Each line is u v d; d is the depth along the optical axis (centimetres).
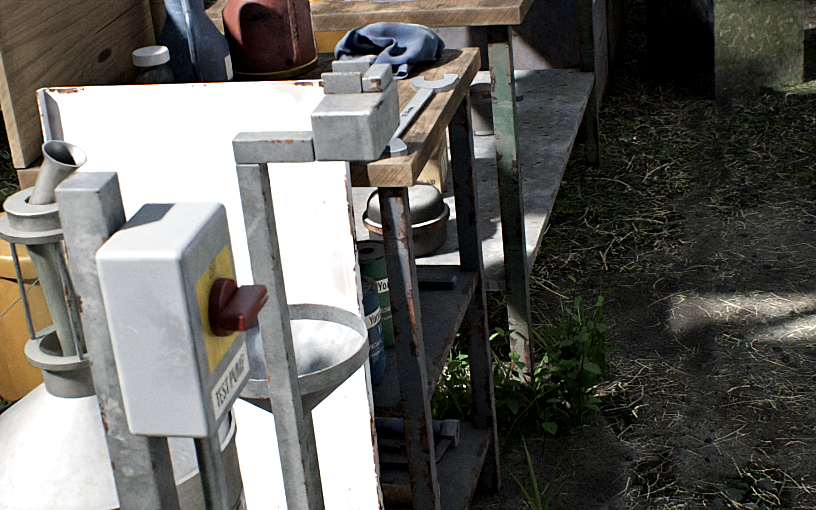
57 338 165.1
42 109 206.0
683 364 312.9
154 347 117.3
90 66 232.3
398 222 203.4
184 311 115.3
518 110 388.2
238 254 208.4
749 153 419.9
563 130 370.4
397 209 202.6
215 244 120.0
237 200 205.3
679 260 360.3
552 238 380.3
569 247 374.1
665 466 277.9
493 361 322.8
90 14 232.3
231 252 123.6
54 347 165.1
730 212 383.8
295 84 197.0
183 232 116.8
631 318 334.8
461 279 254.6
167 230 117.5
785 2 459.5
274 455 219.2
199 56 227.1
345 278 205.8
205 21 228.7
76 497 154.3
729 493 267.6
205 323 117.9
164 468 129.2
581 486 274.6
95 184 117.3
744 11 456.3
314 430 195.5
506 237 289.4
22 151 211.1
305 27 239.7
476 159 357.8
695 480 272.6
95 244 118.7
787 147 422.0
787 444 280.5
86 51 230.9
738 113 452.4
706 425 289.7
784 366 307.7
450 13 270.0
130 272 114.9
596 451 285.2
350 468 216.9
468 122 246.2
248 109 200.0
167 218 119.9
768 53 464.3
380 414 217.8
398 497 245.9
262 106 199.3
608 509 266.7
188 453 159.8
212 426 119.7
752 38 460.6
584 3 404.7
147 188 208.0
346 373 184.0
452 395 289.2
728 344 318.9
